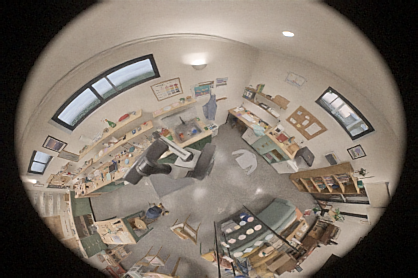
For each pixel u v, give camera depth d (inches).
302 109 37.24
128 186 56.02
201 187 65.24
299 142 51.11
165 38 11.26
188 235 19.87
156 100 37.25
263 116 75.44
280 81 39.04
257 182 66.04
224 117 97.79
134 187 57.03
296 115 44.06
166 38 11.43
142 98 31.08
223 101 70.35
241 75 50.48
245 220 35.57
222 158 82.95
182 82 36.58
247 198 56.82
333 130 20.65
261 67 41.80
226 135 99.95
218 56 29.57
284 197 50.58
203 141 68.62
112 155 41.00
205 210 50.81
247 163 78.79
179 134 62.44
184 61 25.88
